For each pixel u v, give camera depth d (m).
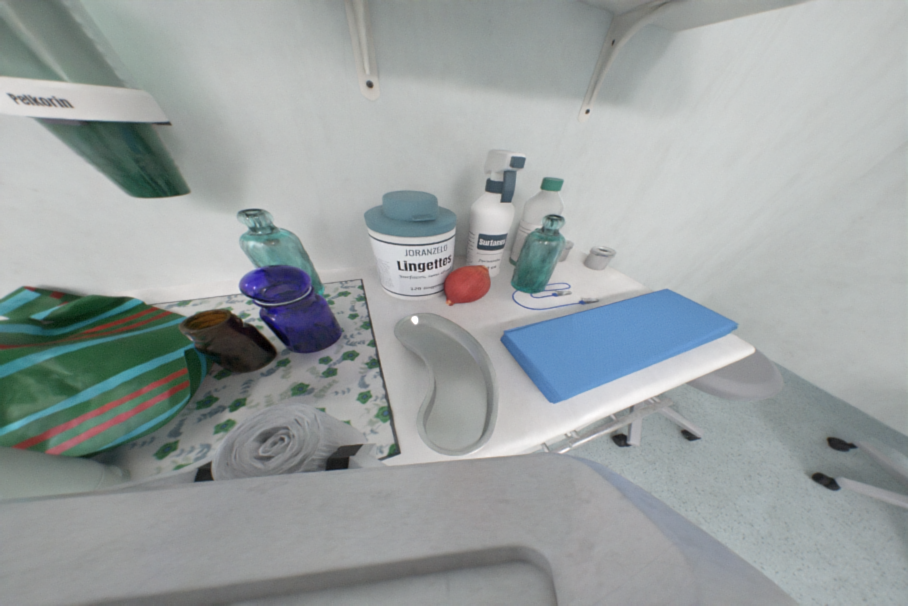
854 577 0.709
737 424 1.073
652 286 1.064
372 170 0.363
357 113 0.310
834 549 0.756
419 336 0.334
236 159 0.303
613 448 0.953
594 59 0.354
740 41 0.406
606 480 0.053
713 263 1.107
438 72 0.307
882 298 0.976
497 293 0.437
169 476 0.082
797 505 0.843
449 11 0.272
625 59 0.368
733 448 0.986
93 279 0.346
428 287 0.383
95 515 0.050
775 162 0.693
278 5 0.233
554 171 0.470
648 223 0.703
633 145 0.487
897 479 0.863
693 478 0.888
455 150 0.382
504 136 0.391
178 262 0.367
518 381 0.289
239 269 0.405
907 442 0.999
